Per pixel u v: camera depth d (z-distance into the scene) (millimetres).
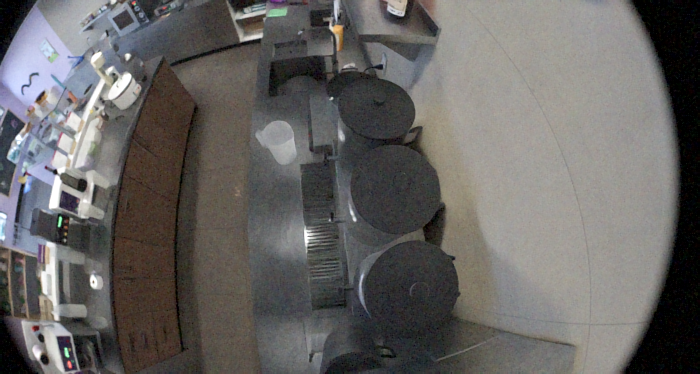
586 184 178
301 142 1186
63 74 2303
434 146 695
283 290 926
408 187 487
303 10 1705
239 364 1475
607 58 96
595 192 161
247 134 2281
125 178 1246
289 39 1529
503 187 385
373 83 607
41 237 589
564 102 200
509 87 320
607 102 119
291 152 1166
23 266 863
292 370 784
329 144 1068
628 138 94
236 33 2594
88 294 847
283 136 1203
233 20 2404
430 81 642
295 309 894
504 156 373
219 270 1793
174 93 1917
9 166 1639
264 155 1166
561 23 152
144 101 1458
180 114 2051
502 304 364
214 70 2707
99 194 1117
